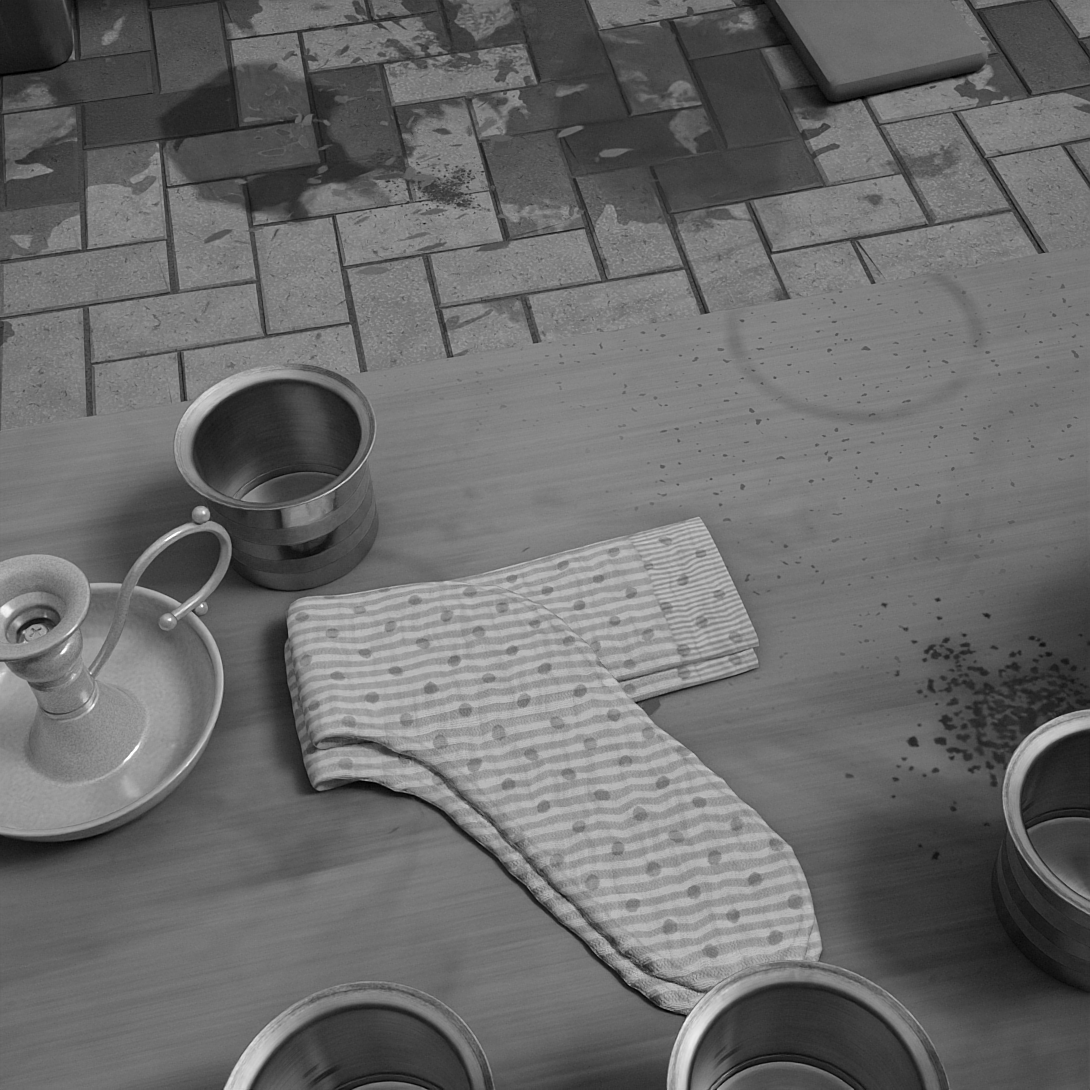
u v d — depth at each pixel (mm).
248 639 596
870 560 608
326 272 2042
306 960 512
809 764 551
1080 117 2176
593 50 2335
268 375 609
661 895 513
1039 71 2248
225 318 1994
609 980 503
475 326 1966
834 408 661
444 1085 473
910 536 615
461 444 656
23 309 2015
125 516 638
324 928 519
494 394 674
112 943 519
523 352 690
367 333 1966
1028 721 558
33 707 579
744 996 443
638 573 598
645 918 508
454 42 2363
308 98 2282
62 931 522
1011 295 700
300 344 1956
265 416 621
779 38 2331
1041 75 2242
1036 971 500
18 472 656
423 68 2322
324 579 608
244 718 573
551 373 681
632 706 559
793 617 592
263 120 2252
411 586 593
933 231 2044
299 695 561
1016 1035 488
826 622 590
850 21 2287
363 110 2264
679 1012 494
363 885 528
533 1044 491
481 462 649
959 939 508
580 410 666
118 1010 504
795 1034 469
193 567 619
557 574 599
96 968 514
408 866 532
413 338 1957
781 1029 467
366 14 2419
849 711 564
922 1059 429
